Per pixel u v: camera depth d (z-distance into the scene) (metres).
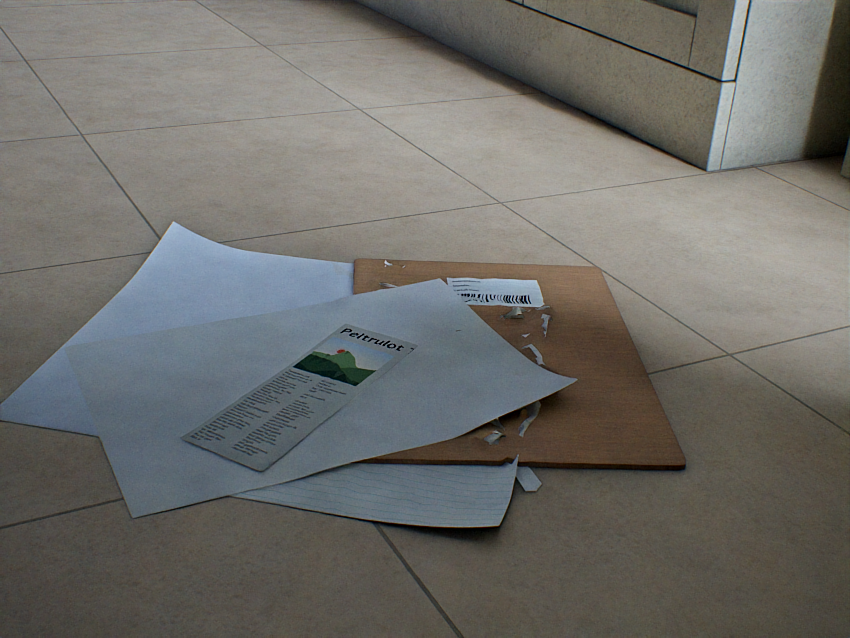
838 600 0.586
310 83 1.435
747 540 0.628
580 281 0.921
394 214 1.043
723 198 1.134
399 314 0.843
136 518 0.614
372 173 1.141
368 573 0.584
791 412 0.758
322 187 1.096
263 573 0.579
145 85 1.383
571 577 0.591
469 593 0.575
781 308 0.906
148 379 0.746
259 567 0.583
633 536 0.625
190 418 0.705
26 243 0.936
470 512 0.630
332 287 0.890
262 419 0.707
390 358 0.781
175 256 0.920
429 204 1.071
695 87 1.199
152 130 1.225
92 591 0.560
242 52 1.559
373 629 0.547
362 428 0.701
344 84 1.440
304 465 0.664
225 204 1.041
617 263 0.969
